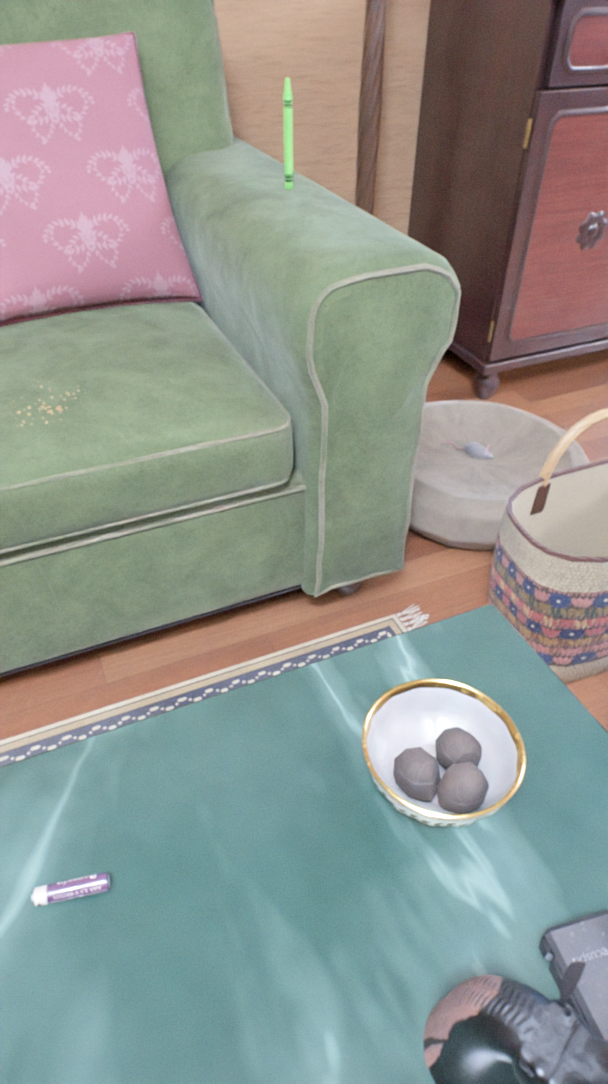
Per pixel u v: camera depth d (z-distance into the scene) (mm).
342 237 897
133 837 452
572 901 424
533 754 501
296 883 431
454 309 912
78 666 1128
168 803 470
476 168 1570
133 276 1135
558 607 976
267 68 1538
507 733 471
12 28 1103
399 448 1011
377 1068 360
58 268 1081
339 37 1558
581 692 1095
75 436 876
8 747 1008
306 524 1073
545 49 1321
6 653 987
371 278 837
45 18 1114
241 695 538
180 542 996
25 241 1051
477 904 422
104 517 898
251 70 1528
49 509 859
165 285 1169
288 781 483
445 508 1298
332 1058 363
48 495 848
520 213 1491
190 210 1150
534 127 1387
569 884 431
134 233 1118
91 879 421
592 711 1068
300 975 392
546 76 1347
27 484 834
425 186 1762
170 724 518
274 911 418
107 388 955
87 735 1024
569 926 393
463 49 1512
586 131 1436
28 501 842
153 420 908
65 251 1077
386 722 492
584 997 366
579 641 1021
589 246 1610
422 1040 369
